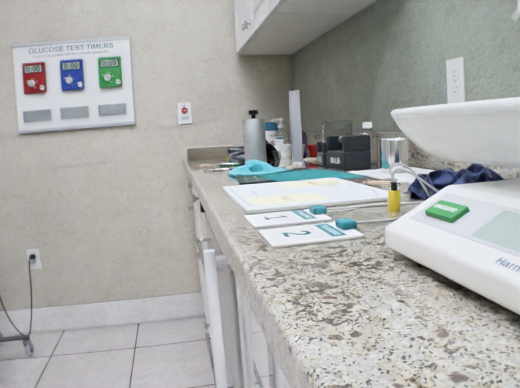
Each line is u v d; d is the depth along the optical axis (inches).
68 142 85.70
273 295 12.53
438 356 8.40
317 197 28.01
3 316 86.46
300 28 68.64
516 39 31.71
